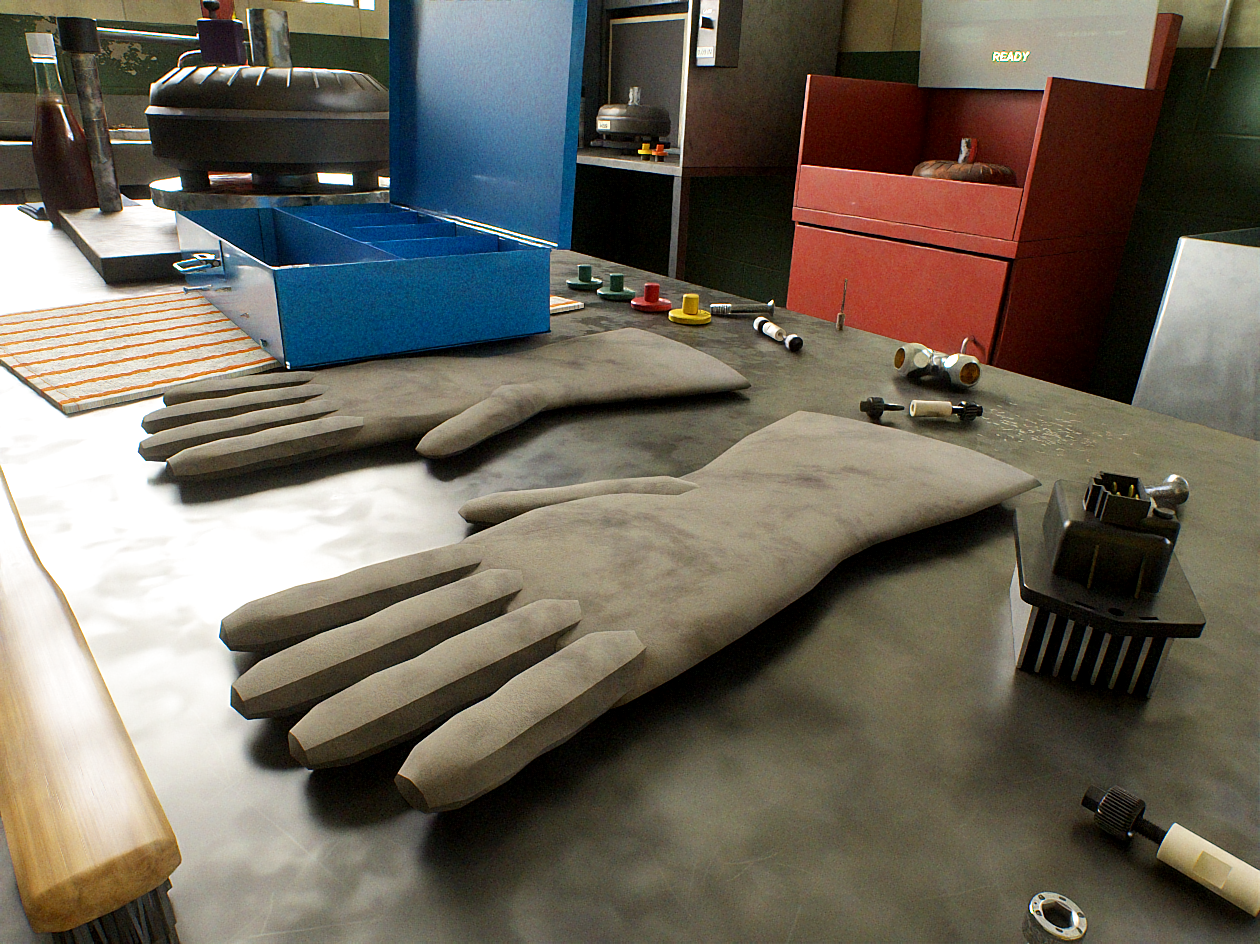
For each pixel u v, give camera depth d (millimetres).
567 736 232
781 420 482
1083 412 548
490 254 607
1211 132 2136
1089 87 1911
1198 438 510
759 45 2709
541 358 562
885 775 238
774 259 3441
